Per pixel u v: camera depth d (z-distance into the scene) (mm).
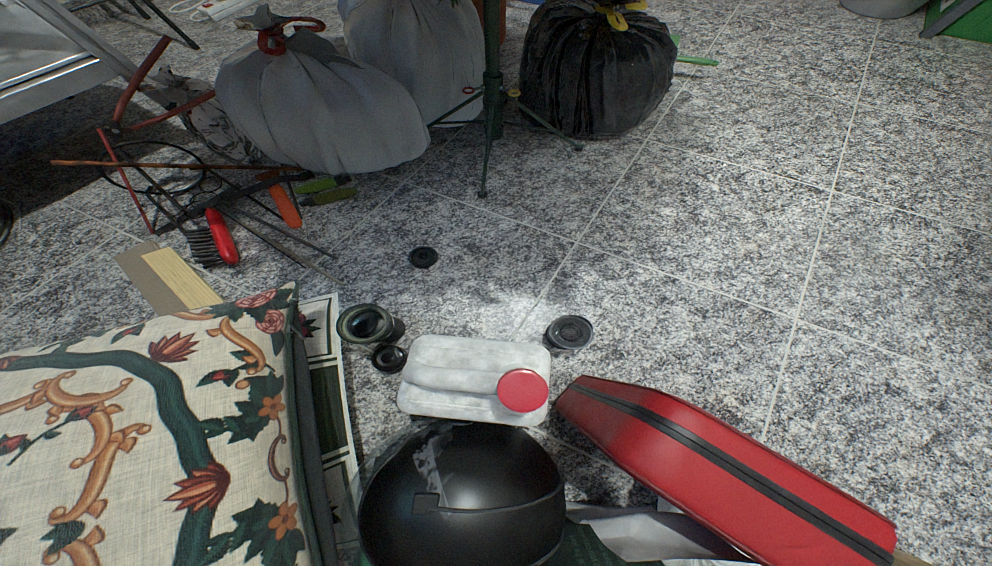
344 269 640
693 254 650
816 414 512
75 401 248
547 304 602
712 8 1096
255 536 237
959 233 668
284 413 306
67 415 242
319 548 278
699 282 621
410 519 289
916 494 463
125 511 219
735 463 221
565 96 675
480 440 363
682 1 1119
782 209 700
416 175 754
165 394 260
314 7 1120
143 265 634
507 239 670
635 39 590
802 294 608
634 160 771
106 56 580
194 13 1096
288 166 771
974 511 453
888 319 584
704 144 794
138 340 286
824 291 610
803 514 208
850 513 209
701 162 766
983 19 947
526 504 307
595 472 478
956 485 467
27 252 664
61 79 562
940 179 736
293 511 270
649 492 466
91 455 230
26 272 642
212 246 619
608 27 599
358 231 682
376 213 704
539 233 676
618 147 792
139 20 1088
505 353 373
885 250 651
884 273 627
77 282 631
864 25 1039
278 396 307
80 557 205
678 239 667
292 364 340
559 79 652
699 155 777
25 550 202
